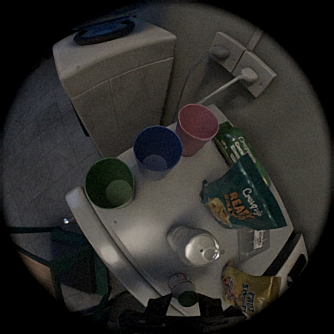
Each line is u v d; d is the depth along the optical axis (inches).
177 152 10.02
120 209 11.48
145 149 11.53
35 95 50.13
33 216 36.71
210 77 15.50
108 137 22.06
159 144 11.37
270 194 6.53
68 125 47.84
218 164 13.63
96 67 10.37
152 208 11.83
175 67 19.15
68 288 31.52
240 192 7.64
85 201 11.42
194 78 17.78
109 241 10.80
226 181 8.56
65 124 47.80
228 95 15.12
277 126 11.72
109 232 11.39
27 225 35.05
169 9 10.97
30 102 48.67
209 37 11.21
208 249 6.57
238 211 8.03
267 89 10.35
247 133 16.03
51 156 43.78
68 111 49.48
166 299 6.60
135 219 11.42
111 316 21.35
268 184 10.89
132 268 10.45
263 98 11.39
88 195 7.78
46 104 49.30
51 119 47.62
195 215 12.09
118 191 11.69
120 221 11.21
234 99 14.75
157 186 12.37
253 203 7.33
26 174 40.12
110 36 9.76
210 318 3.83
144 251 10.78
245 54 8.87
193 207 12.26
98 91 13.23
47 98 50.25
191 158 13.43
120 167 9.50
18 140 42.76
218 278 10.65
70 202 11.11
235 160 11.99
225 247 11.57
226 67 11.61
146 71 14.90
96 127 18.11
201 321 3.83
